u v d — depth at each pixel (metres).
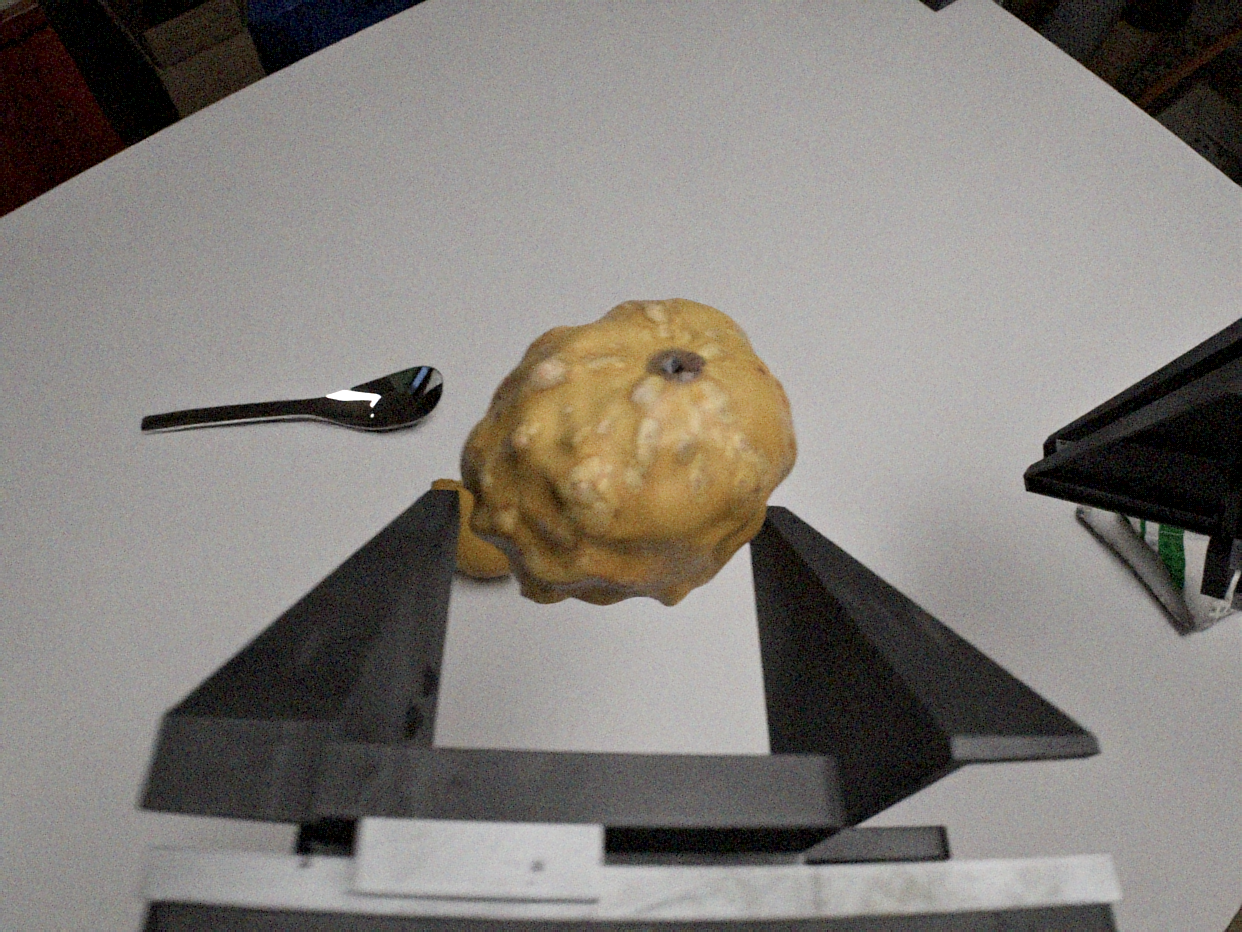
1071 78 0.673
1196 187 0.627
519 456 0.145
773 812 0.075
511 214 0.567
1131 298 0.570
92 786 0.395
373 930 0.070
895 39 0.677
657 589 0.159
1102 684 0.447
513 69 0.631
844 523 0.482
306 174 0.574
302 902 0.071
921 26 0.687
